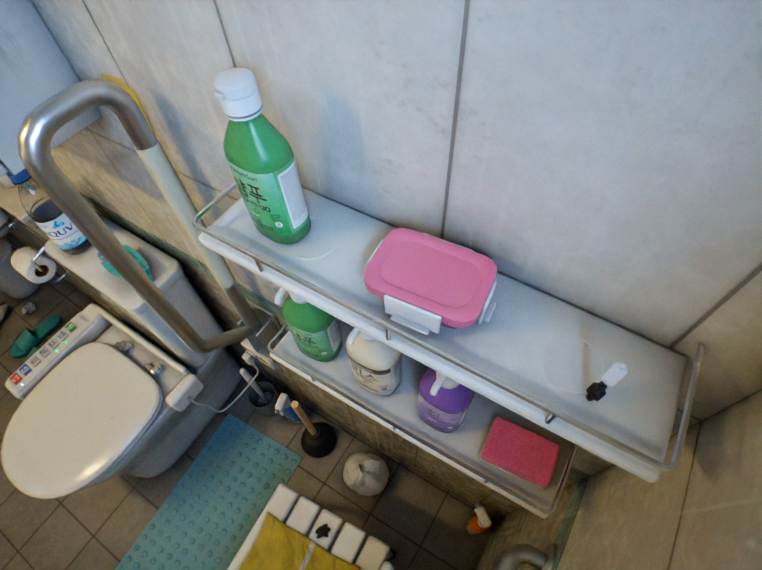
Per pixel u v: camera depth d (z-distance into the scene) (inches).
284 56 14.90
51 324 74.04
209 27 15.73
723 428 15.66
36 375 49.82
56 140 25.37
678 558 14.31
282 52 14.81
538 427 26.16
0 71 21.26
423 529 56.11
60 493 42.65
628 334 15.75
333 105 15.50
